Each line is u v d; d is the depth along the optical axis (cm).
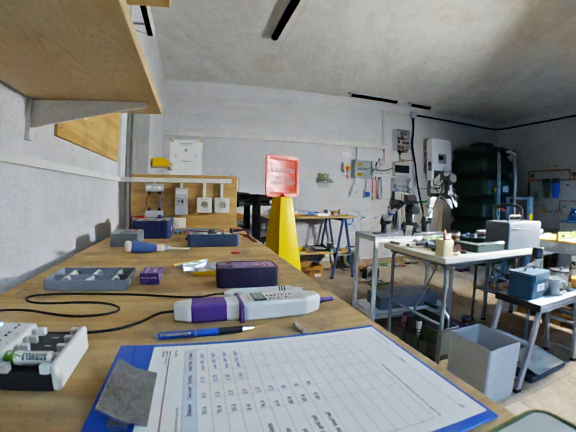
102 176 129.9
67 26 36.5
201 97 403.7
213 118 409.5
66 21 35.2
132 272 64.2
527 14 206.4
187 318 44.5
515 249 188.1
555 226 449.2
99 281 56.6
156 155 335.3
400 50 298.5
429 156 494.9
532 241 193.5
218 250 107.0
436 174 502.0
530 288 150.8
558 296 153.8
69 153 95.1
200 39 284.6
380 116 482.5
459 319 253.0
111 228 151.6
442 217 525.5
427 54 301.8
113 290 57.6
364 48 300.0
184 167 400.8
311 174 451.9
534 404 130.8
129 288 59.7
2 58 42.9
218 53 317.6
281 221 190.5
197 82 401.3
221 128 413.0
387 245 220.8
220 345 37.5
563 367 159.7
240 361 33.8
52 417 21.6
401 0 213.6
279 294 50.9
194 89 400.6
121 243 106.0
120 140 162.8
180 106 396.4
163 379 29.1
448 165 498.3
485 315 257.8
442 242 170.8
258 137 423.8
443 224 526.7
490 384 134.1
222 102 412.0
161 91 352.3
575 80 313.4
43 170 76.8
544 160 468.1
